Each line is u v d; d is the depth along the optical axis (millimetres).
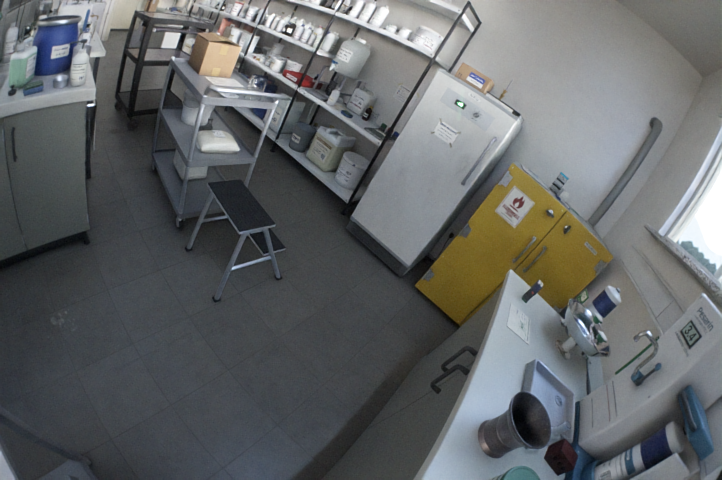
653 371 415
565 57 1684
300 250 2041
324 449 1092
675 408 329
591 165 1832
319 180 2929
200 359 1145
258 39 2921
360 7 2086
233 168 2386
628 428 410
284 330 1504
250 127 3147
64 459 435
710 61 724
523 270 1745
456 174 1847
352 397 1375
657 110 1360
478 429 488
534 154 2072
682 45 923
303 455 1029
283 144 2827
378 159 2827
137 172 1755
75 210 974
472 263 1958
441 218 1981
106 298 1056
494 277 1896
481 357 666
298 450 1039
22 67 415
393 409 1077
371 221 2280
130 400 818
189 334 1204
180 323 1217
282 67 2902
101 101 2112
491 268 1893
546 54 1762
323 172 2754
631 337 887
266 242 1443
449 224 2426
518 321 873
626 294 1138
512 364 695
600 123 1696
